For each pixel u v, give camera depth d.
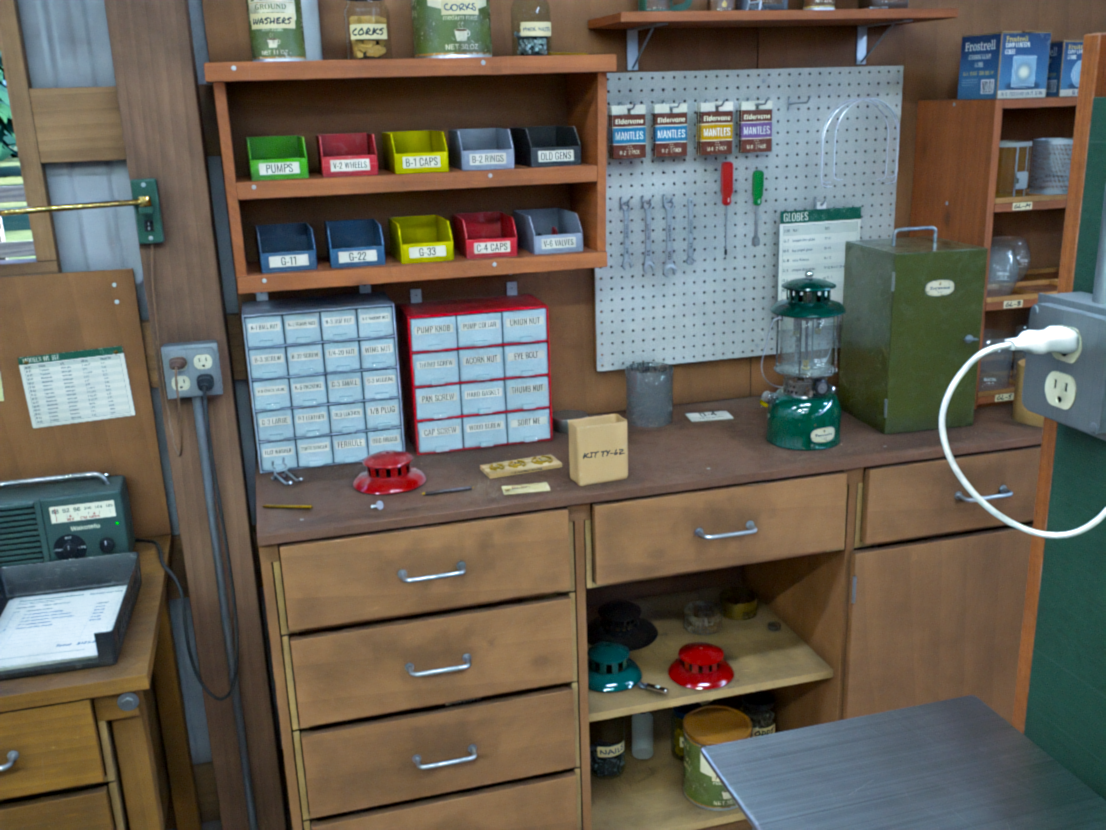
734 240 2.504
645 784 2.510
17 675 1.770
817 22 2.310
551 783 2.190
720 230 2.487
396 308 2.355
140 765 1.863
